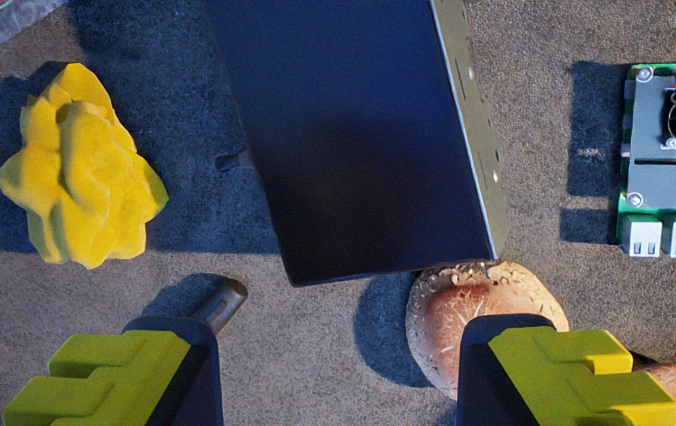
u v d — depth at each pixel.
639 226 0.324
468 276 0.343
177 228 0.381
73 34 0.364
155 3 0.354
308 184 0.309
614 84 0.328
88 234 0.354
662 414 0.079
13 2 0.365
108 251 0.364
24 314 0.409
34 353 0.414
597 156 0.337
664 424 0.079
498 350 0.093
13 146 0.385
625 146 0.328
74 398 0.081
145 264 0.389
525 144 0.341
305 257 0.320
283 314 0.383
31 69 0.372
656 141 0.317
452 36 0.291
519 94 0.336
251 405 0.399
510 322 0.097
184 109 0.364
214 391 0.100
